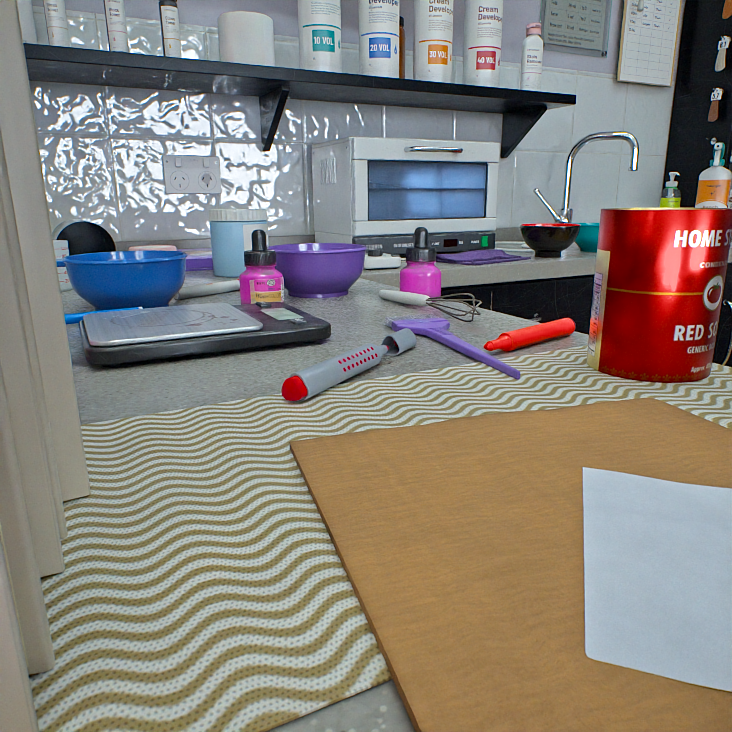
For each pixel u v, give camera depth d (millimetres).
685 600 174
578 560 194
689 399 361
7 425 138
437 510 224
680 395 368
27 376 178
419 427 308
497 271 1103
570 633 162
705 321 384
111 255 718
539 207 1676
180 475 267
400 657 154
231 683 152
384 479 249
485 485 245
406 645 158
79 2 1085
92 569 199
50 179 1127
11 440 139
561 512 222
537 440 286
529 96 1340
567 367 431
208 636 168
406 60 1393
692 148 1778
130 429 321
